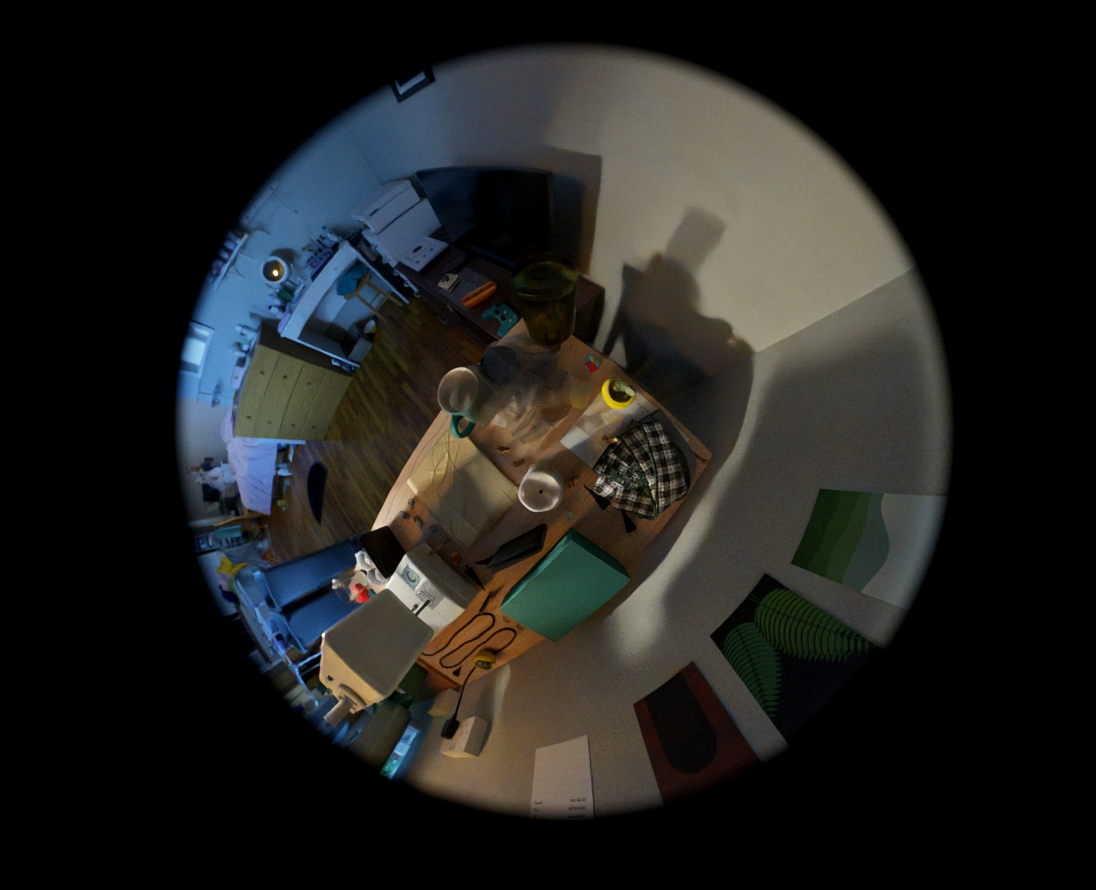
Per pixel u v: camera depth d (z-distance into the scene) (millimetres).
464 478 350
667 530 339
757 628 86
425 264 619
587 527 350
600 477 340
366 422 1123
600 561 279
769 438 237
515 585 329
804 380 203
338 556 701
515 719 137
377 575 287
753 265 235
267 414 507
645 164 183
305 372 710
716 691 62
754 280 260
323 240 414
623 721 82
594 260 546
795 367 235
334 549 700
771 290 244
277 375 506
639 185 237
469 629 323
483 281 640
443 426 369
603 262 532
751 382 367
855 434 90
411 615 179
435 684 279
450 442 355
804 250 126
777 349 311
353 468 1090
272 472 905
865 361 85
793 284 192
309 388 793
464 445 355
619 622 241
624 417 368
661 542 328
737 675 62
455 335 1172
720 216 199
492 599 334
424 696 263
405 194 413
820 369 171
